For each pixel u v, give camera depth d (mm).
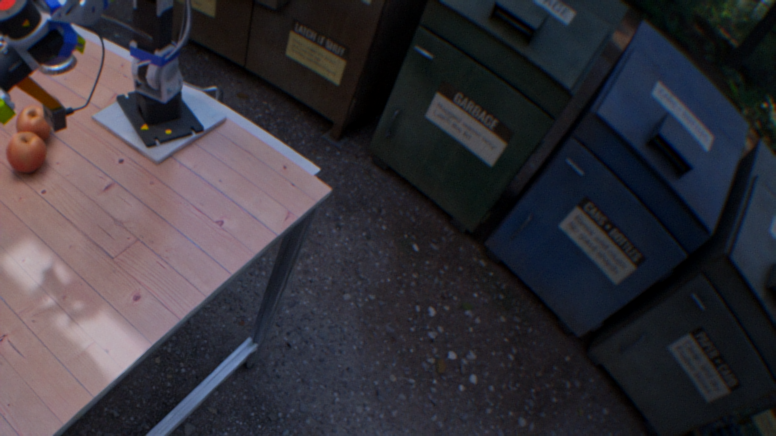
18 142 836
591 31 1070
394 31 1601
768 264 844
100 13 570
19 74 564
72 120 961
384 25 1505
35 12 502
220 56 2401
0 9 482
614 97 1056
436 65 1459
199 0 1992
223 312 1809
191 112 940
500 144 1485
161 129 919
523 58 1177
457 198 1828
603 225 1323
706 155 934
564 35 1106
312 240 1930
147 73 802
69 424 745
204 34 2158
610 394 1719
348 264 1897
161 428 1436
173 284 814
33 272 821
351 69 1729
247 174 907
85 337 778
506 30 1175
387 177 2092
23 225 857
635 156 1069
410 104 1681
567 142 1265
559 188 1395
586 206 1341
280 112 2225
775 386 913
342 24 1587
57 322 787
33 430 723
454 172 1750
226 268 827
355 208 2006
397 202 2029
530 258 1709
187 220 863
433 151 1761
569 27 1098
